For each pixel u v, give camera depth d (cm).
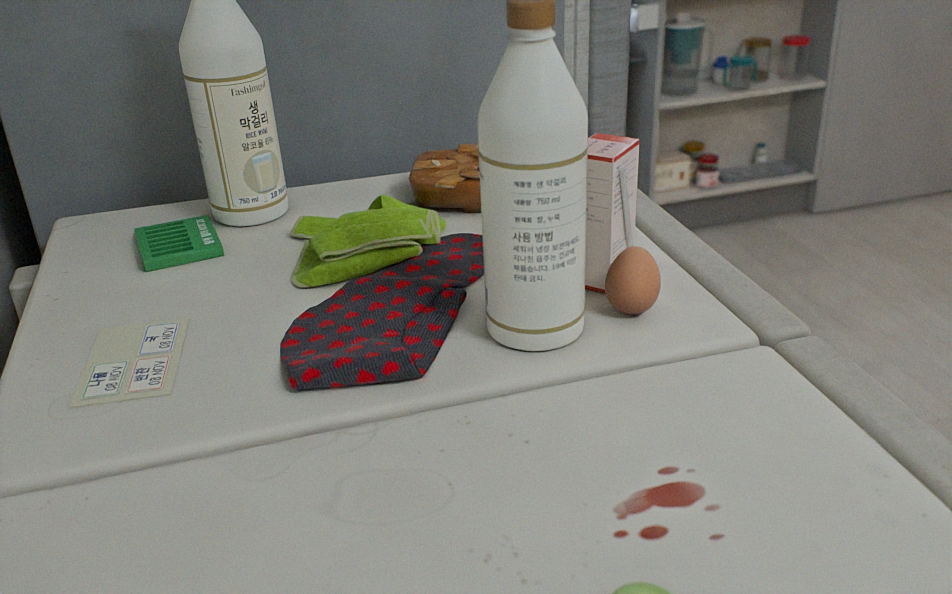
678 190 301.8
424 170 91.9
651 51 276.1
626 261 68.2
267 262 82.2
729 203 308.5
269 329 71.3
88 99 94.2
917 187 322.5
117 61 93.3
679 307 71.5
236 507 53.0
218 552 49.9
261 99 85.4
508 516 51.2
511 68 58.7
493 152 60.2
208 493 54.3
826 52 290.9
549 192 60.4
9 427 61.2
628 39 107.6
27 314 75.5
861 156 309.8
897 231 299.8
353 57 99.5
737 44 298.5
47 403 63.6
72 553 50.3
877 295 262.7
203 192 101.7
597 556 48.3
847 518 50.1
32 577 48.8
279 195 90.2
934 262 279.2
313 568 48.5
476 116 106.4
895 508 50.6
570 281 64.4
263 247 85.2
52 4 89.4
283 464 56.3
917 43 296.0
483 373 64.3
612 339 67.7
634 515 50.9
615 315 70.9
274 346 69.0
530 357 65.9
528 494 52.8
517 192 60.4
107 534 51.6
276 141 88.8
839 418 58.1
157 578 48.4
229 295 76.8
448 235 85.0
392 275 77.9
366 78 100.9
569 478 53.9
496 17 101.9
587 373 64.5
